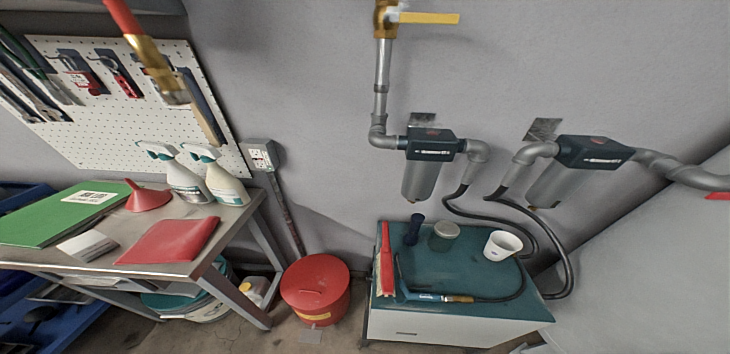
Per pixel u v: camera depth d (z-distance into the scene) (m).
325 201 0.843
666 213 0.531
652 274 0.532
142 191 0.682
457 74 0.490
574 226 0.854
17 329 0.911
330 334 1.074
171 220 0.645
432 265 0.702
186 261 0.535
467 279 0.664
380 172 0.717
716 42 0.420
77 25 0.470
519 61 0.464
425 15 0.345
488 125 0.573
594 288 0.664
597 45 0.436
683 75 0.463
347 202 0.838
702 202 0.468
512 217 0.839
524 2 0.397
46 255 0.540
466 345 0.853
